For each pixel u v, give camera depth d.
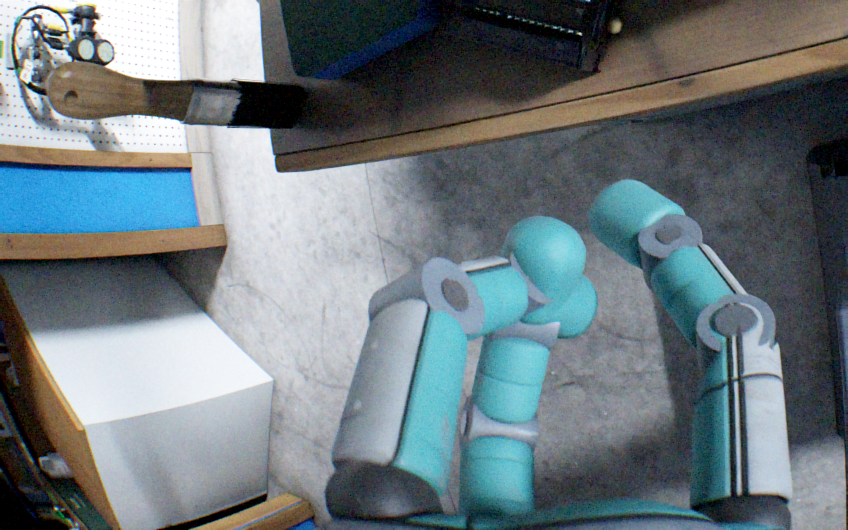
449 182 1.364
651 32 0.313
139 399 1.050
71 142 1.191
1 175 0.921
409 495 0.072
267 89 0.349
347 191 1.461
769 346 0.127
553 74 0.327
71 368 0.955
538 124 0.326
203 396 1.238
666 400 1.137
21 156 0.996
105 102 0.240
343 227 1.454
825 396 1.032
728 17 0.301
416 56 0.357
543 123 0.325
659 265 0.153
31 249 0.936
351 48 0.336
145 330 1.352
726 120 1.183
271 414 1.499
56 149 1.119
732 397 0.112
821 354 1.052
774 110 1.156
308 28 0.349
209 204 1.596
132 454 0.938
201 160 1.617
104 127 1.318
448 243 1.347
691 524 0.066
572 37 0.301
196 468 1.173
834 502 0.971
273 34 0.403
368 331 0.109
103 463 0.822
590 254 1.236
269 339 1.519
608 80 0.317
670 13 0.311
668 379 1.143
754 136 1.162
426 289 0.113
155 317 1.447
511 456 0.131
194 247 1.486
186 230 1.480
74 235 1.094
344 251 1.446
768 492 0.091
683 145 1.204
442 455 0.084
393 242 1.397
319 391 1.436
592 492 1.150
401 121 0.355
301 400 1.458
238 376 1.420
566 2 0.315
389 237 1.403
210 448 1.239
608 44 0.319
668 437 1.120
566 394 1.208
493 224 1.316
